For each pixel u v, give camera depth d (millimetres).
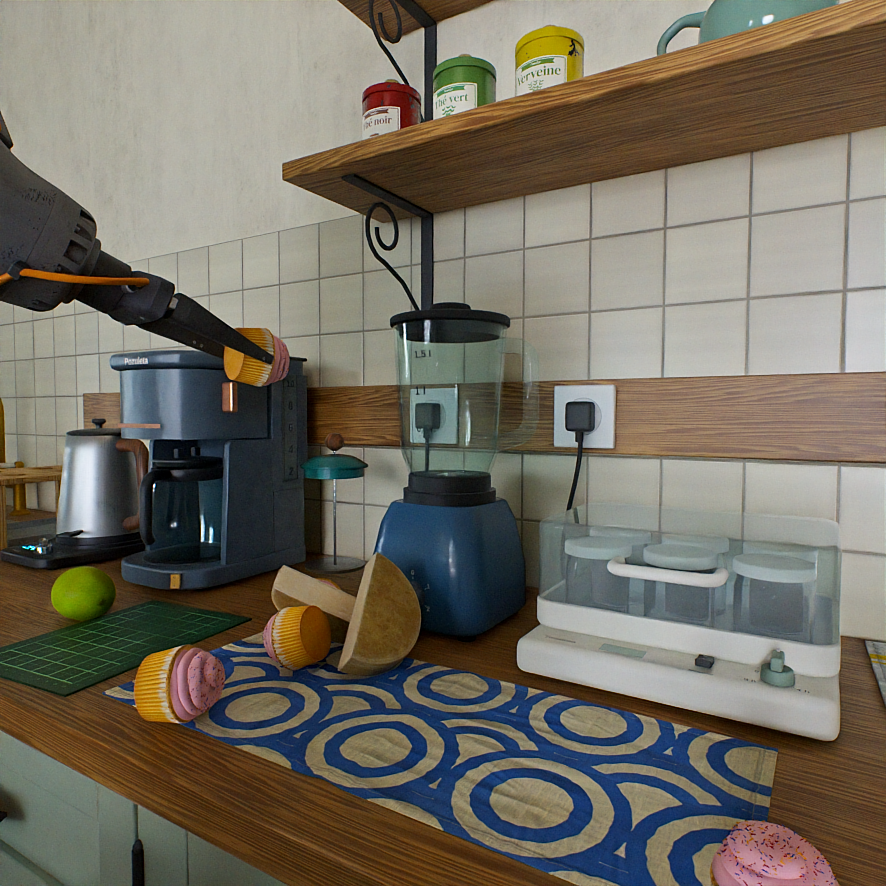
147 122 1393
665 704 562
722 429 767
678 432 793
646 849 373
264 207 1215
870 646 693
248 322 1235
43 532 1356
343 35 1100
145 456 1106
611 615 606
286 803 418
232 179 1259
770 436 740
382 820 401
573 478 844
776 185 755
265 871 400
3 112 1717
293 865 387
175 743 494
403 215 1014
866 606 724
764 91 622
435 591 718
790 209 748
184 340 641
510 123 692
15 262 471
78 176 1541
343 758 468
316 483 1158
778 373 761
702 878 350
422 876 352
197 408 893
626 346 855
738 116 675
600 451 846
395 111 865
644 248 837
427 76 1007
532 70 748
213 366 905
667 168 818
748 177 770
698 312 806
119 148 1450
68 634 730
